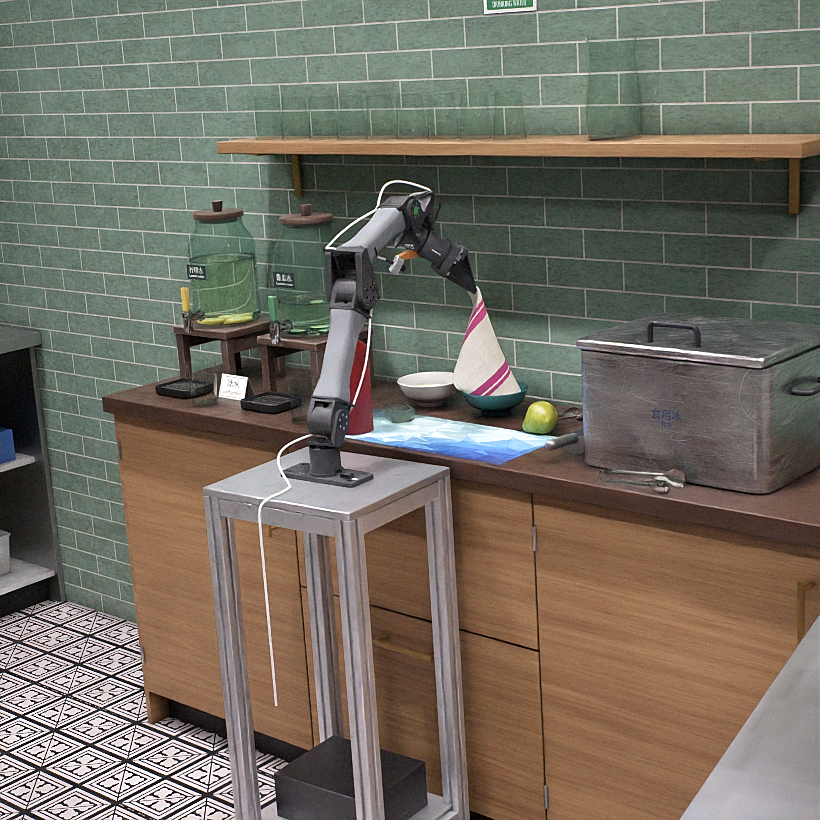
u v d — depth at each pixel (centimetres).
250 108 381.9
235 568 301.8
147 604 386.7
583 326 328.8
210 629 371.5
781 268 294.2
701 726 278.7
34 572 487.4
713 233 302.3
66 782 369.7
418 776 313.6
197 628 374.9
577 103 316.7
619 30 306.0
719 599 269.6
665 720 283.9
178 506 368.7
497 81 329.0
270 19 370.2
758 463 265.2
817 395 276.0
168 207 412.0
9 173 457.4
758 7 285.1
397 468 301.9
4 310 476.1
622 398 280.8
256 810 314.7
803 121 284.3
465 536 307.2
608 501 277.2
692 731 280.3
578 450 297.9
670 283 311.6
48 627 469.4
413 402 348.5
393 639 328.5
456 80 336.4
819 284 289.7
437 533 301.5
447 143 319.1
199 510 363.5
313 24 361.1
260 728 367.2
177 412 355.6
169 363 427.3
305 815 311.6
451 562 304.6
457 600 312.9
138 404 364.9
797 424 271.3
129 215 423.9
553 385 337.9
